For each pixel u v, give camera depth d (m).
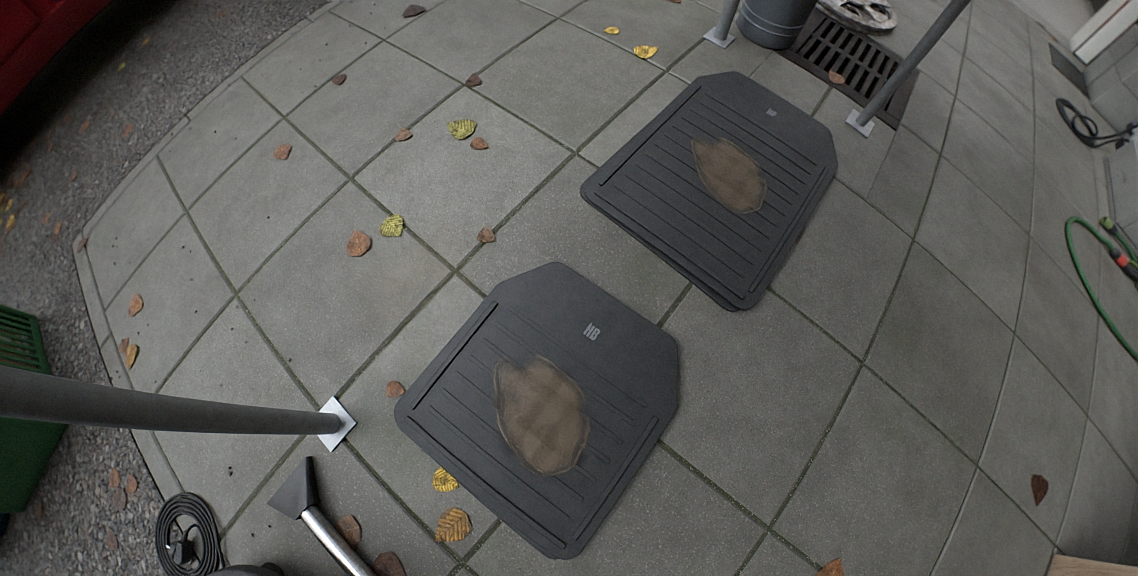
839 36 0.978
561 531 0.532
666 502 0.558
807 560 0.521
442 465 0.564
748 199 0.710
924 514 0.528
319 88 0.868
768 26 0.832
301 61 0.908
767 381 0.617
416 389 0.602
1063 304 0.650
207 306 0.669
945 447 0.564
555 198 0.734
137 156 0.830
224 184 0.772
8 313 0.572
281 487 0.544
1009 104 0.885
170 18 1.110
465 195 0.739
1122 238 0.691
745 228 0.693
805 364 0.624
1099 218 0.746
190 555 0.500
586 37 0.896
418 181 0.753
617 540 0.541
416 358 0.634
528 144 0.779
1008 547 0.488
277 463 0.575
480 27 0.919
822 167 0.743
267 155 0.795
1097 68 0.936
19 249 0.747
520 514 0.536
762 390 0.612
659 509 0.555
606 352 0.620
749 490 0.560
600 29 0.907
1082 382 0.584
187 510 0.536
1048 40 1.102
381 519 0.548
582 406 0.592
